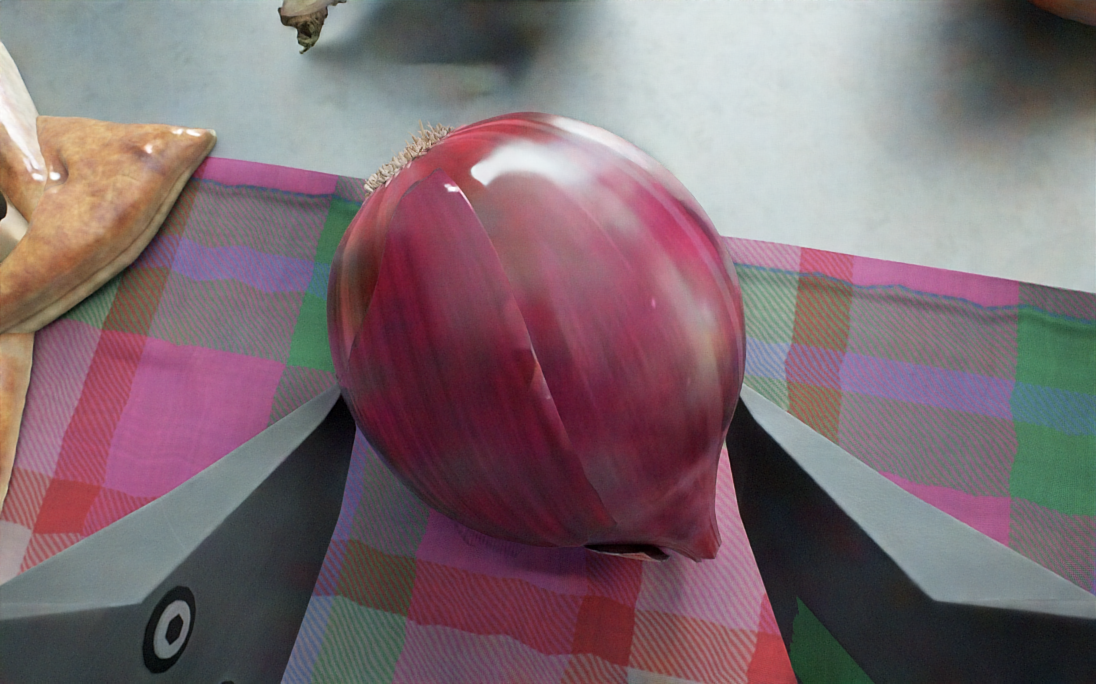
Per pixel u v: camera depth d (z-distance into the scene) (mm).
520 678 136
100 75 177
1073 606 64
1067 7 141
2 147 157
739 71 165
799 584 100
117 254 158
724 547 139
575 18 171
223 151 169
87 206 154
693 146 161
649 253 92
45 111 176
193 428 152
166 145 161
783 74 164
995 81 160
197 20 179
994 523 137
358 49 173
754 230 155
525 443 91
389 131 167
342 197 163
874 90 161
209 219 164
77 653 63
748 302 150
